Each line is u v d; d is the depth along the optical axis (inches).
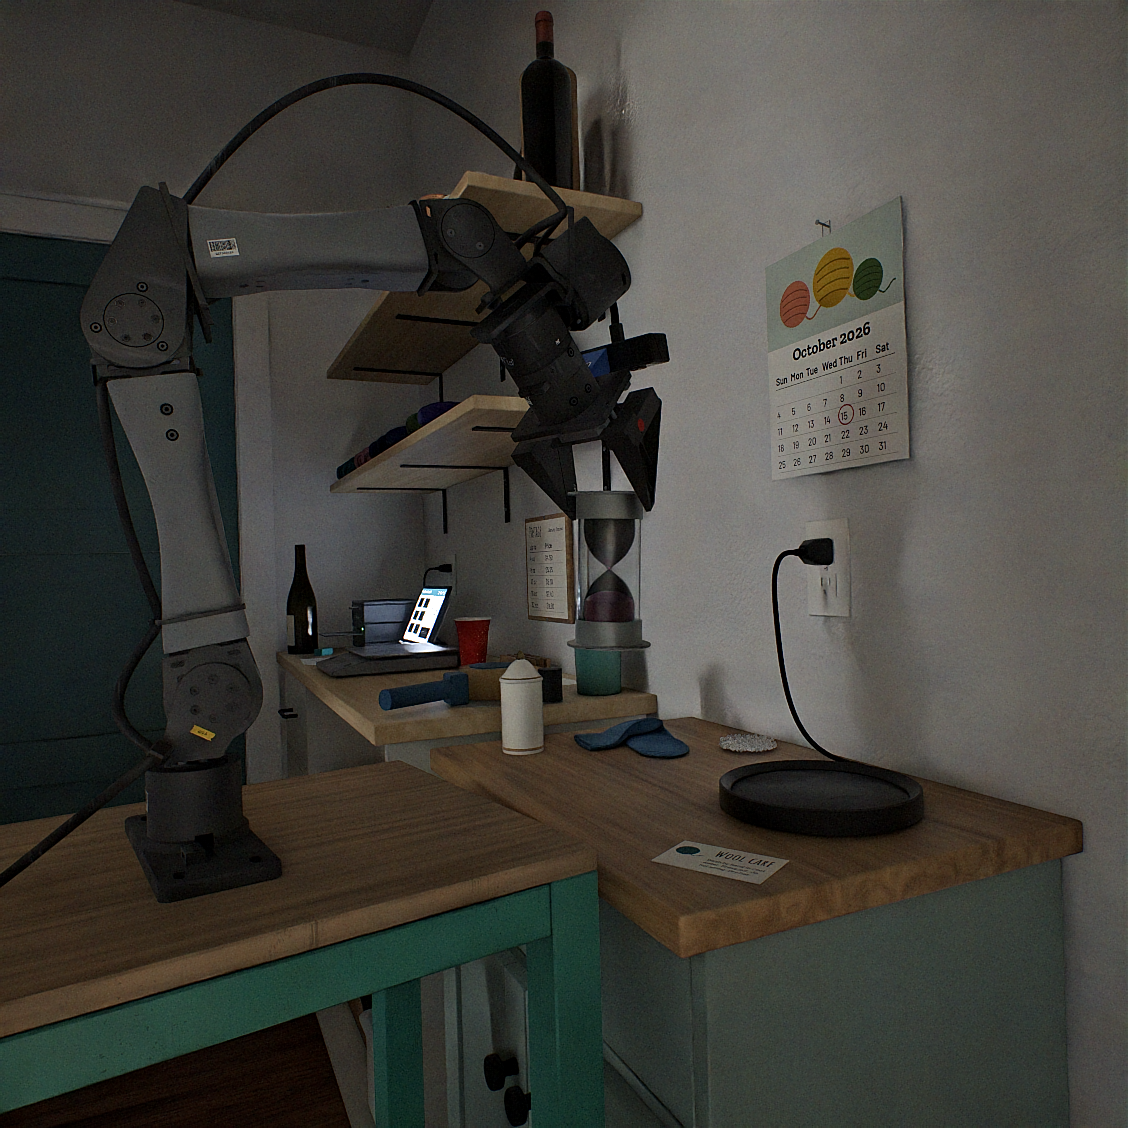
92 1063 16.36
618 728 42.74
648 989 24.81
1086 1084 28.29
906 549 34.68
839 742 38.53
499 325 26.26
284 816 27.09
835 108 37.68
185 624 22.75
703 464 47.88
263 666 94.28
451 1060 41.36
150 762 21.61
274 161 96.35
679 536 50.38
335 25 97.08
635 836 27.77
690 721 47.80
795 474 40.28
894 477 35.15
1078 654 28.14
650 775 35.79
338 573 98.67
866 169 36.11
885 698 35.93
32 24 86.44
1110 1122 27.58
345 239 24.49
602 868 25.19
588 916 22.97
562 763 38.48
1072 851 27.76
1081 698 28.09
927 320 33.40
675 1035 23.49
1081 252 27.68
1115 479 26.87
